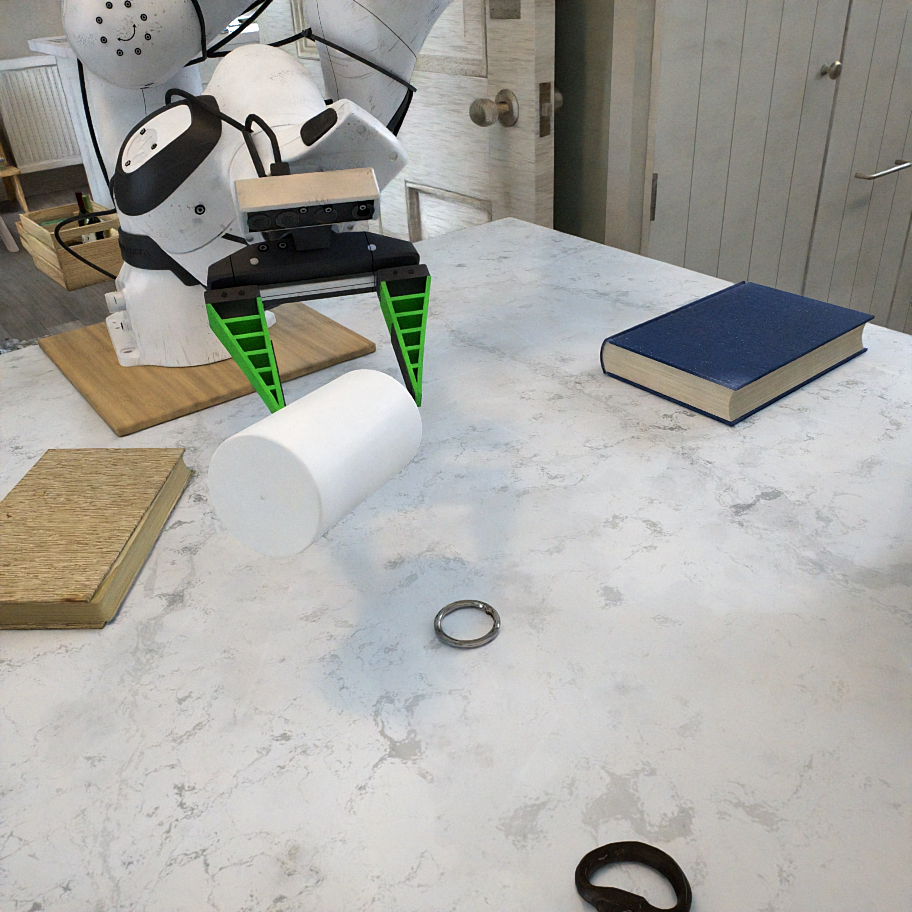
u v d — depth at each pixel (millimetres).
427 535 663
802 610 570
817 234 1848
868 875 410
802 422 782
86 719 520
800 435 763
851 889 405
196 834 448
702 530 650
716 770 465
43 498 689
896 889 404
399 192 1716
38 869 436
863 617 561
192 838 446
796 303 920
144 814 460
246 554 654
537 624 571
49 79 4946
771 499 681
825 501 674
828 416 789
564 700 513
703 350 831
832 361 870
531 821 445
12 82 4842
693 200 1555
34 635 588
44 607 587
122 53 723
